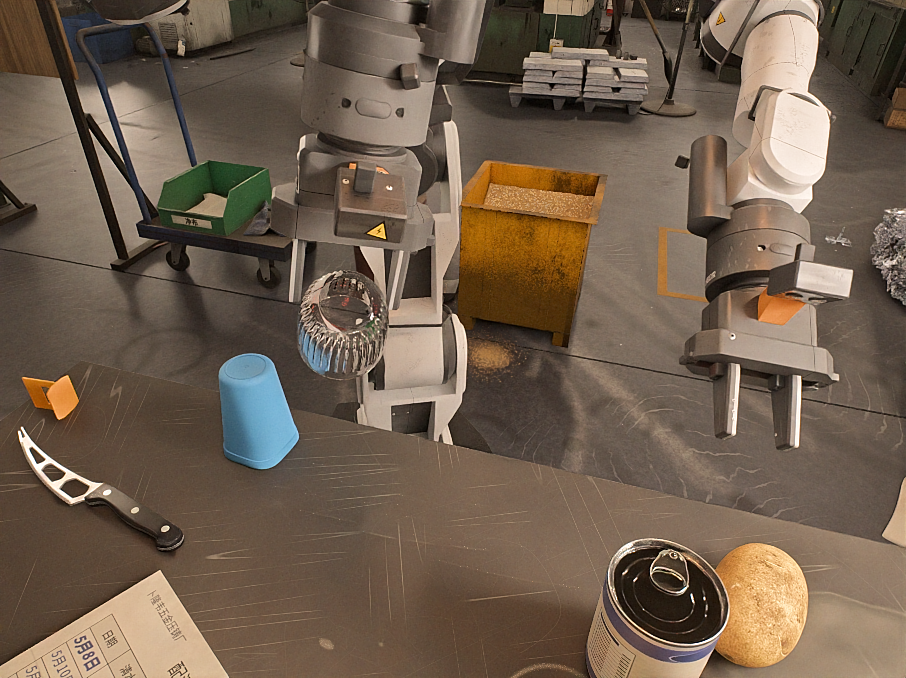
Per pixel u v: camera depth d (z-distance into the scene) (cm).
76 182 337.3
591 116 482.8
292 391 195.6
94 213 304.1
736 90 574.4
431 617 47.4
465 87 552.8
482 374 205.7
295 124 441.3
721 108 515.9
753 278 53.1
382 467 60.1
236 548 52.0
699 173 57.9
